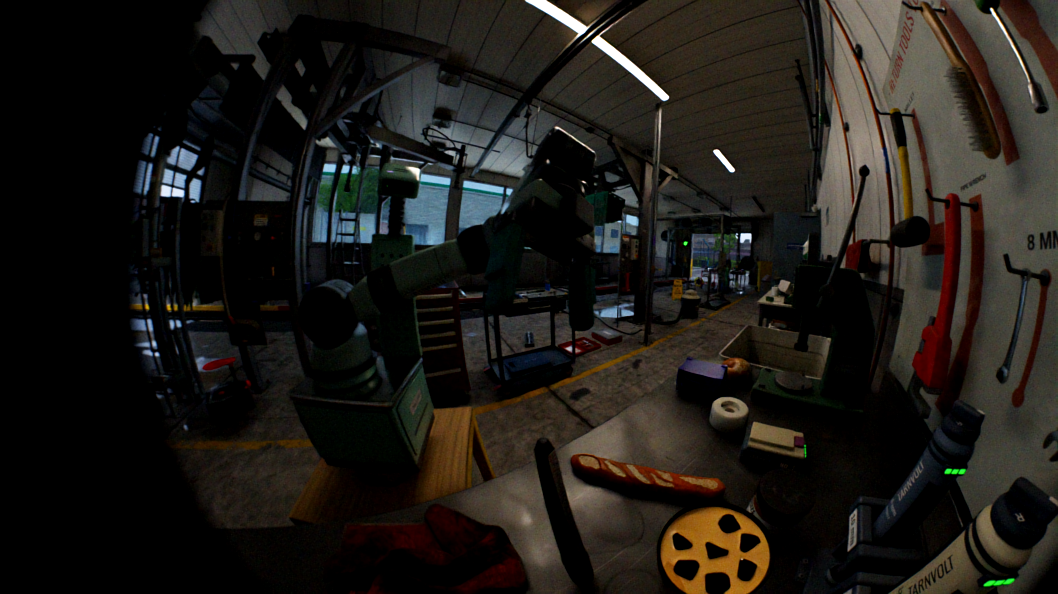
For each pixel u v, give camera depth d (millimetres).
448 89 2000
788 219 3142
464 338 2409
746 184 5986
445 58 1226
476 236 400
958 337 137
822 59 781
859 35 342
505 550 105
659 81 2360
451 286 1332
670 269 13597
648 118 3255
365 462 142
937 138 169
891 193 429
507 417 1261
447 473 267
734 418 359
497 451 938
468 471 311
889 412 288
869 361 334
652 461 301
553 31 1506
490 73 1941
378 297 256
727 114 2916
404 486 182
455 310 1267
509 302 139
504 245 152
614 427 384
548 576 93
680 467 286
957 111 99
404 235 342
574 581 90
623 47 1805
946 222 152
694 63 1984
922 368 163
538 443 91
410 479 205
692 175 5768
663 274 13019
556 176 220
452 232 4874
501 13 1141
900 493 57
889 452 196
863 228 796
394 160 3385
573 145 261
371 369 237
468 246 392
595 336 3013
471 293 5029
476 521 132
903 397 257
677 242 14056
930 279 238
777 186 5752
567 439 1172
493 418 1211
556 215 201
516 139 3816
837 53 632
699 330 3620
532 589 71
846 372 365
